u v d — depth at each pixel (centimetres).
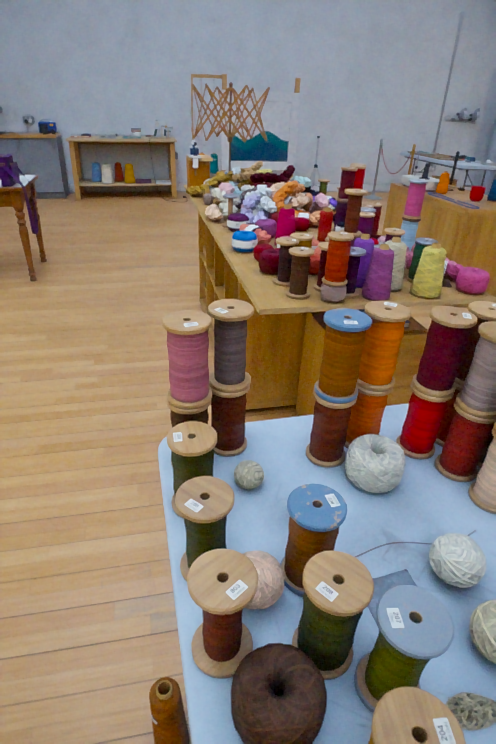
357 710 52.4
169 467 87.0
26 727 110.3
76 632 131.8
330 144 788.1
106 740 108.9
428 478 86.7
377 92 759.3
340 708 52.5
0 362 264.4
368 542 73.5
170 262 436.3
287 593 65.3
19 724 110.8
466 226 327.7
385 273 143.9
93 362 267.9
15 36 621.2
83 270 409.1
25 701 115.4
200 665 55.4
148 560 154.2
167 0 636.8
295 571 63.6
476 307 82.2
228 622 51.3
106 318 321.6
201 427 73.6
